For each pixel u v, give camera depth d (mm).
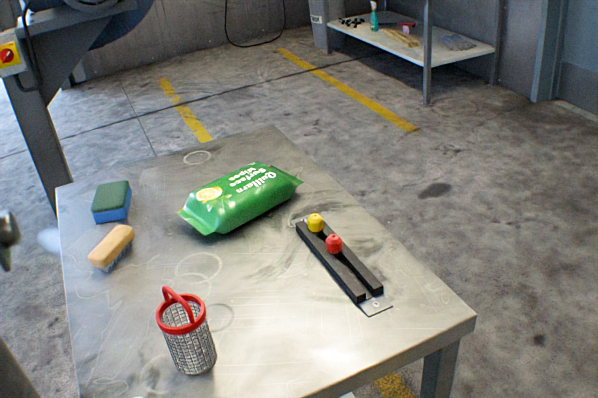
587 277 1853
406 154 2776
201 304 610
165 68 4513
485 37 3402
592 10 2700
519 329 1698
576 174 2440
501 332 1699
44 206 2745
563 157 2585
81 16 1726
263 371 627
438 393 754
